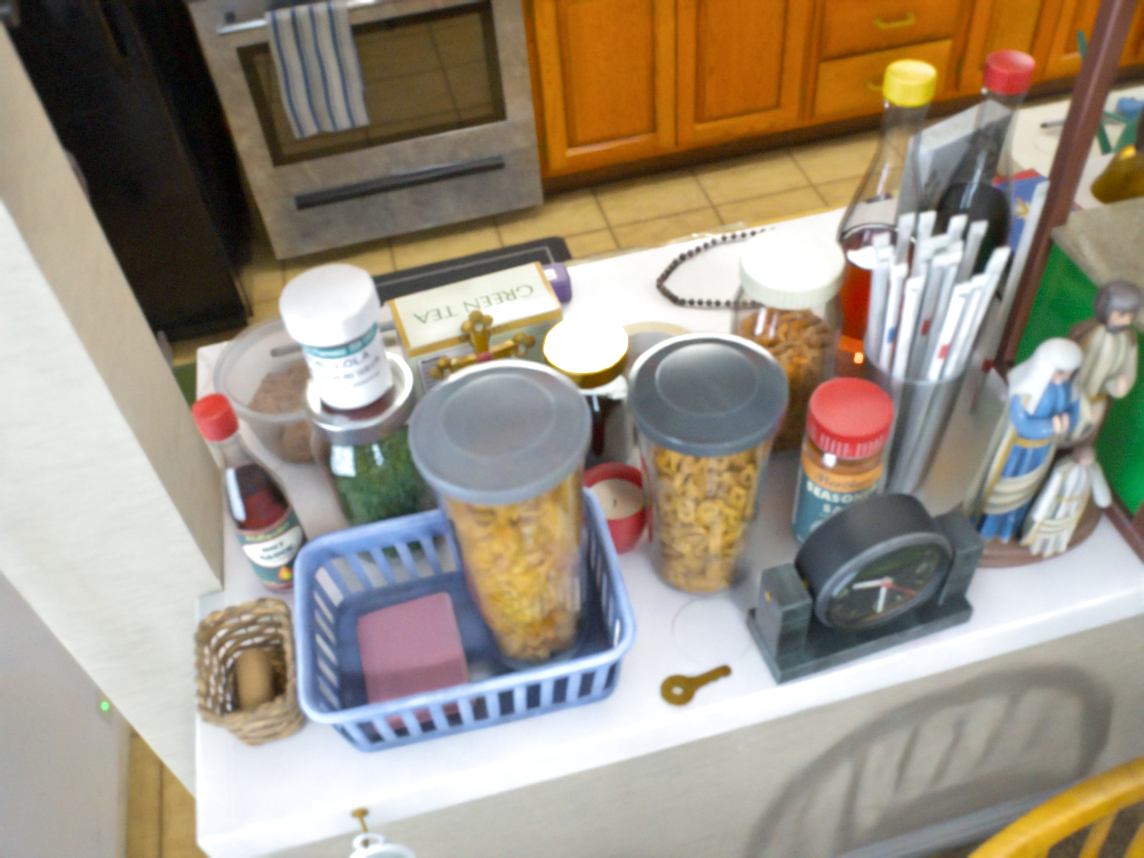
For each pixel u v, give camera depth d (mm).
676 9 2562
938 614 665
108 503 654
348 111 2448
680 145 2852
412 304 829
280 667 688
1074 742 1464
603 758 662
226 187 2664
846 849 1551
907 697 1189
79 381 580
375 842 652
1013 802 1590
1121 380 609
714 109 2796
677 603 706
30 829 1420
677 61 2664
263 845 635
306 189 2641
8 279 522
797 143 3057
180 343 2655
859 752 1275
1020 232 895
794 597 613
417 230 2913
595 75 2635
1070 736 1440
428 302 830
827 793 1352
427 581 719
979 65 2913
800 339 739
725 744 1155
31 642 1568
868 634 659
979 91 2990
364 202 2716
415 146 2630
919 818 1532
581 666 596
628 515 723
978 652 690
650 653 681
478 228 2898
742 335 738
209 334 2641
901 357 623
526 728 651
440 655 673
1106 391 633
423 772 635
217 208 2465
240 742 656
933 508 744
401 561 747
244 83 2399
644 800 1214
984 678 1207
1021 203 923
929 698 1208
